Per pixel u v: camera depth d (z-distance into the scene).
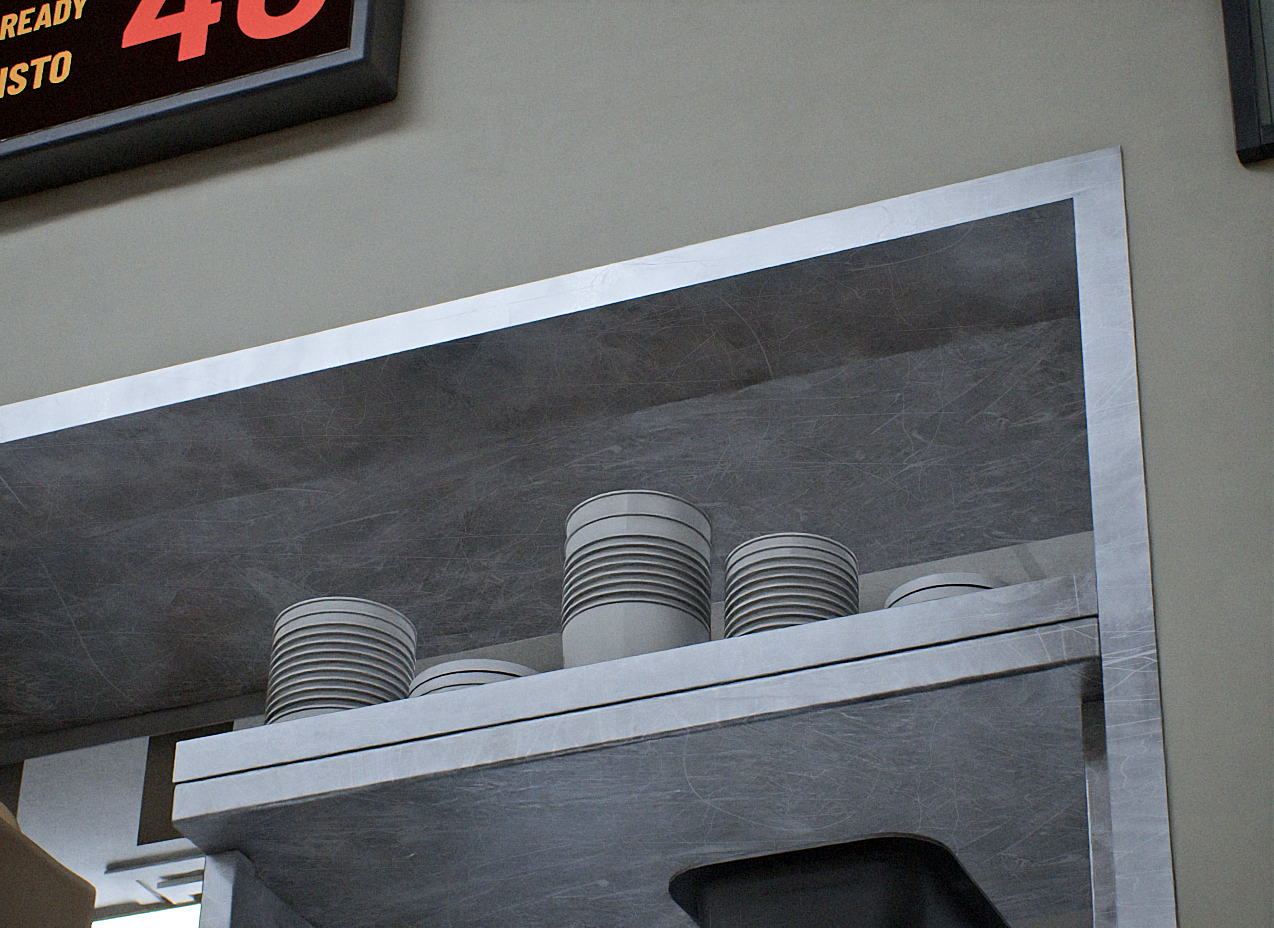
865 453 2.335
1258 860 1.777
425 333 2.220
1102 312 2.003
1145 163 2.051
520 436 2.328
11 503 2.399
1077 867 2.116
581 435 2.325
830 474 2.360
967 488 2.371
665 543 2.122
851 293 2.151
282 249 2.319
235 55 2.367
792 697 1.957
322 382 2.255
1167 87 2.075
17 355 2.373
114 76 2.409
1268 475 1.899
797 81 2.205
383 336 2.234
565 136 2.265
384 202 2.303
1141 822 1.814
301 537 2.452
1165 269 2.003
